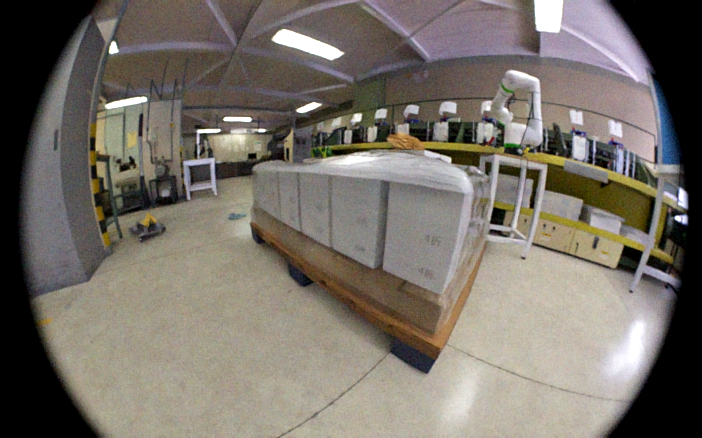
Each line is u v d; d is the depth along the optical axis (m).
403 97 3.595
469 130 2.081
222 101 5.076
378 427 0.266
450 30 1.905
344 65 3.699
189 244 1.093
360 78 4.093
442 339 0.390
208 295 0.654
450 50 2.492
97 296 0.334
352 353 0.490
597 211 0.684
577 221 0.851
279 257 1.051
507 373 0.329
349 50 3.008
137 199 2.161
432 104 3.193
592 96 0.942
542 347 0.360
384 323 0.475
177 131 2.497
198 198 2.829
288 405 0.309
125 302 0.420
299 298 0.729
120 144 1.626
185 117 5.601
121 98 1.768
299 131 2.507
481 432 0.192
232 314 0.585
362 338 0.548
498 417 0.212
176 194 2.753
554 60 1.231
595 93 0.870
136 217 1.620
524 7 0.680
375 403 0.331
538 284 0.703
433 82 3.027
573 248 0.885
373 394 0.357
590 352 0.211
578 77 1.014
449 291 0.429
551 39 0.965
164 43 1.261
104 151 1.350
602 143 0.770
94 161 0.488
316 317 0.633
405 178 0.431
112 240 0.898
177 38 1.354
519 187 1.130
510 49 1.715
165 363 0.292
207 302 0.613
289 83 4.615
